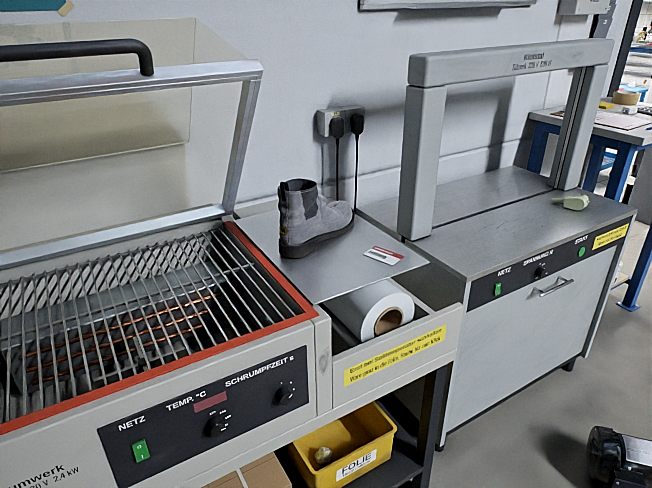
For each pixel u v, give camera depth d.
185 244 1.248
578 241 1.495
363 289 1.088
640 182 3.198
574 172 1.749
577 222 1.536
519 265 1.365
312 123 1.473
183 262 1.267
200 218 1.202
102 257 1.145
